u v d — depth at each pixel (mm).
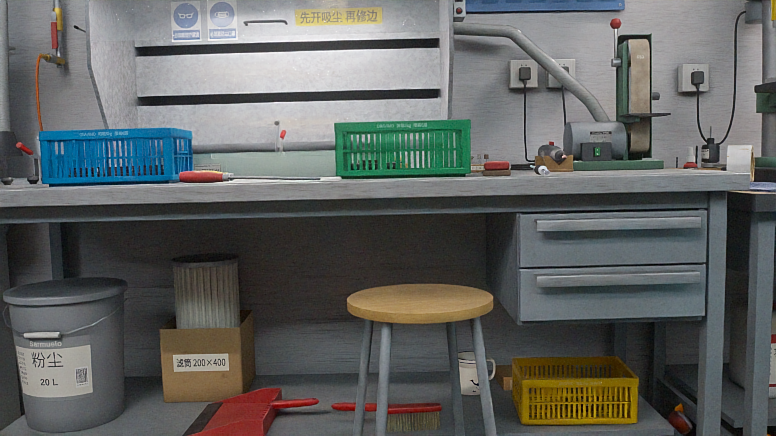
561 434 1701
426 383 2100
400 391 2033
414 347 2248
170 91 2050
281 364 2254
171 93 2050
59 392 1732
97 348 1771
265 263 2225
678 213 1478
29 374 1735
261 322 2242
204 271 1968
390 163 1502
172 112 2055
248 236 2218
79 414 1757
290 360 2253
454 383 1589
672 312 1497
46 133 1495
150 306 2239
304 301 2236
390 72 2043
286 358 2253
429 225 2213
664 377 2179
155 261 2226
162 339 1951
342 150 1497
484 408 1374
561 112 2181
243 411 1883
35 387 1735
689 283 1491
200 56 2040
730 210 1674
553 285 1457
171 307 2239
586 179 1446
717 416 1532
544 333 2243
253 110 2054
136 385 2129
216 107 2053
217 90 2049
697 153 2043
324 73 2044
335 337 2246
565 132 1877
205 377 1965
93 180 1508
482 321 2240
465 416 1823
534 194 1449
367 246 2220
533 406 1739
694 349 2247
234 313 2044
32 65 2171
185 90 2049
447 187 1448
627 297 1494
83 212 1504
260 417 1722
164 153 1509
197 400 1970
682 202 1499
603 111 1985
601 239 1483
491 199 1500
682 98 2176
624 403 1729
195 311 1973
